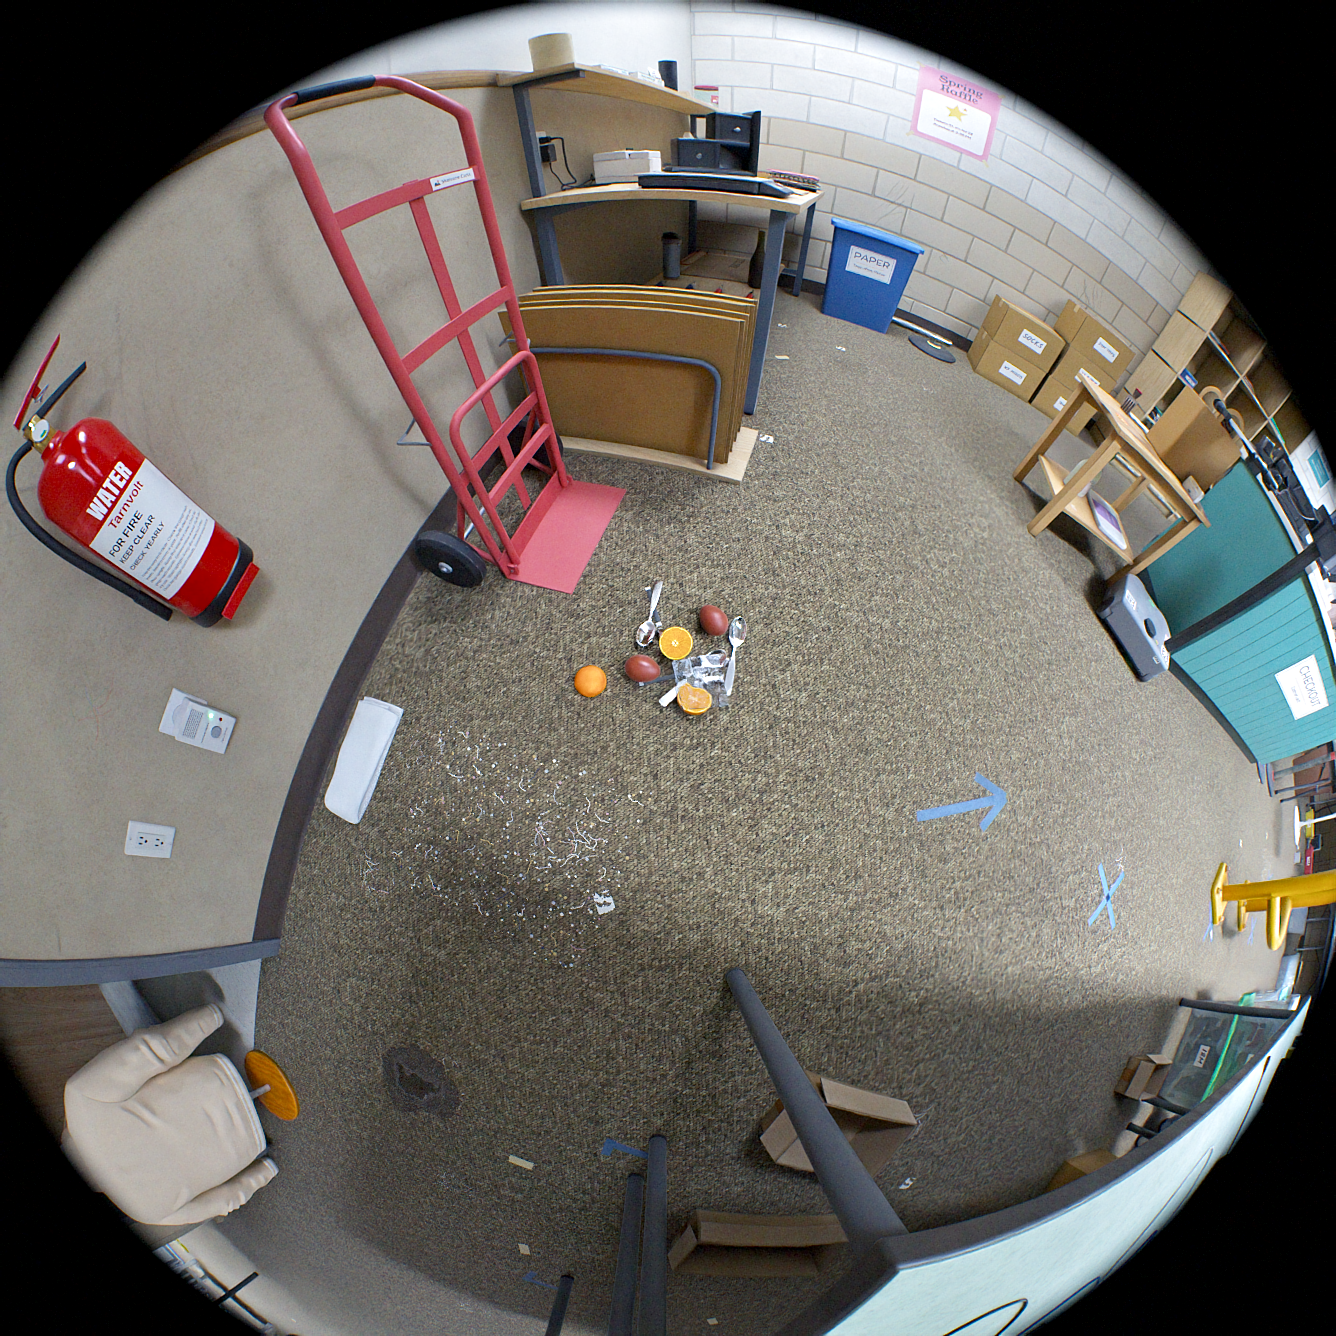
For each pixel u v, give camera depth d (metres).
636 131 0.510
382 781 0.867
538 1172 0.586
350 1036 0.686
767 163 0.801
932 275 1.108
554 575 0.989
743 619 0.920
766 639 0.924
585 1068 0.680
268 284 0.235
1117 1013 0.540
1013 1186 0.388
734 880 0.785
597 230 0.843
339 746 0.896
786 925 0.754
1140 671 0.816
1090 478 0.680
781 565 0.980
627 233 0.985
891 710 0.866
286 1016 0.688
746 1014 0.528
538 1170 0.588
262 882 0.700
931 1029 0.651
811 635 0.924
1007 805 0.785
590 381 0.884
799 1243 0.398
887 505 1.039
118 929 0.284
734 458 1.071
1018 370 1.183
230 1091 0.419
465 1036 0.700
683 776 0.847
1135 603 0.763
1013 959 0.674
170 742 0.433
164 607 0.319
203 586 0.352
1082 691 0.852
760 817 0.818
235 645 0.543
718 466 1.062
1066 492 0.788
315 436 0.532
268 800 0.704
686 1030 0.700
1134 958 0.588
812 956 0.731
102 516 0.159
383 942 0.761
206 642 0.476
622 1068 0.678
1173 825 0.688
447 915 0.780
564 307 0.656
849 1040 0.667
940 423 1.184
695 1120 0.632
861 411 1.183
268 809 0.707
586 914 0.777
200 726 0.471
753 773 0.843
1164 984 0.511
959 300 1.164
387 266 0.409
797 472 1.077
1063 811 0.764
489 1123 0.631
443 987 0.734
